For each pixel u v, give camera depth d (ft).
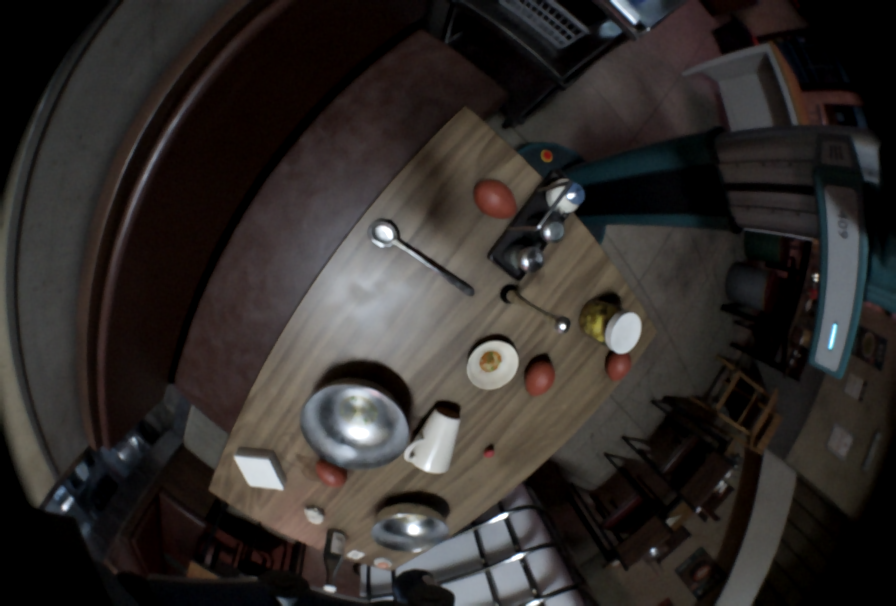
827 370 0.402
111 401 0.981
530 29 1.713
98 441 0.864
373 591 2.646
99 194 0.534
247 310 2.235
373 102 1.954
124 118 0.434
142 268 1.003
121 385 1.104
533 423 1.987
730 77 2.588
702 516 4.066
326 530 2.021
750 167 0.831
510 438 1.989
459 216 1.506
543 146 2.924
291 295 2.284
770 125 2.272
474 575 2.485
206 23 0.442
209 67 0.616
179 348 2.177
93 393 0.807
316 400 1.540
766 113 2.210
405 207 1.445
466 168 1.438
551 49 1.803
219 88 0.754
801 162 0.456
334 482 1.629
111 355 0.914
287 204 2.071
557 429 2.055
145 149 0.635
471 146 1.407
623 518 4.542
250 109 1.091
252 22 0.587
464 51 2.554
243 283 2.165
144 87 0.427
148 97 0.488
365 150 2.071
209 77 0.647
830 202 0.234
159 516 2.721
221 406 2.418
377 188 2.180
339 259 1.458
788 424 3.516
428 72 1.941
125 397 1.190
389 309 1.579
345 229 2.226
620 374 1.798
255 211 2.023
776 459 3.402
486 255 1.589
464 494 2.096
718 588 2.950
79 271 0.572
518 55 2.647
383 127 2.038
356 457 1.626
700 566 4.294
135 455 2.774
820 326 0.433
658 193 1.732
